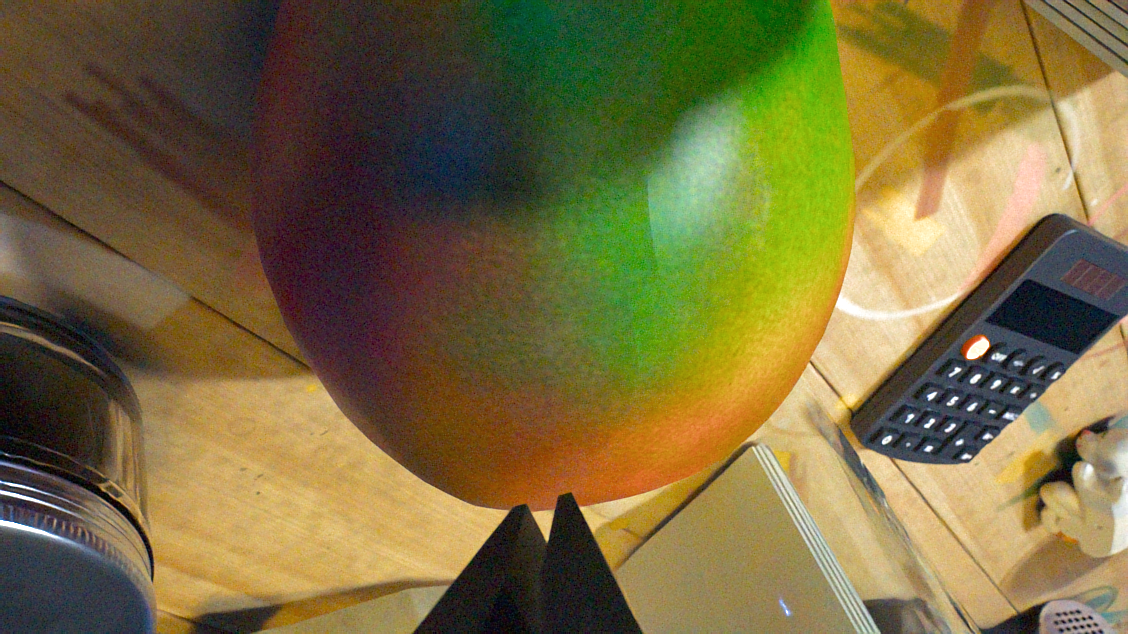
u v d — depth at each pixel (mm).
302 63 132
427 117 124
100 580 178
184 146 190
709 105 127
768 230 139
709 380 147
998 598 497
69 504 175
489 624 92
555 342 134
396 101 124
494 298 131
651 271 132
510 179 124
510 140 122
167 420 235
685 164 128
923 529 414
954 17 232
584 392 139
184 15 174
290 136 136
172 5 172
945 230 284
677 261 132
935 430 339
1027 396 343
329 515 278
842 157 151
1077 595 532
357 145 128
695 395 148
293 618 306
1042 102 262
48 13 166
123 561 180
